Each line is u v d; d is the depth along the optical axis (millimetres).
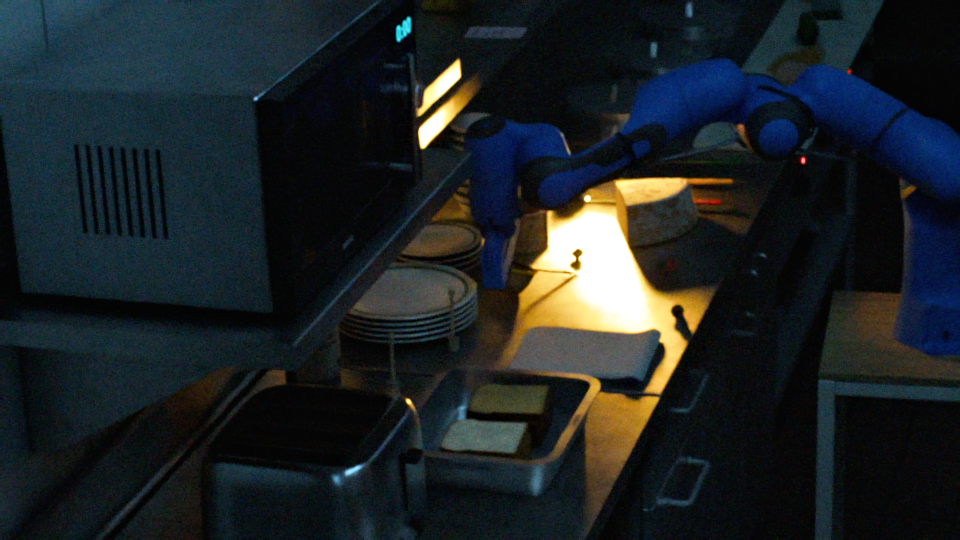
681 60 5305
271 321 2936
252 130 2833
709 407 4230
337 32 3077
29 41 3069
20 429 3127
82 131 2903
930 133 3956
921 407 5713
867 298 4334
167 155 2881
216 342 2891
